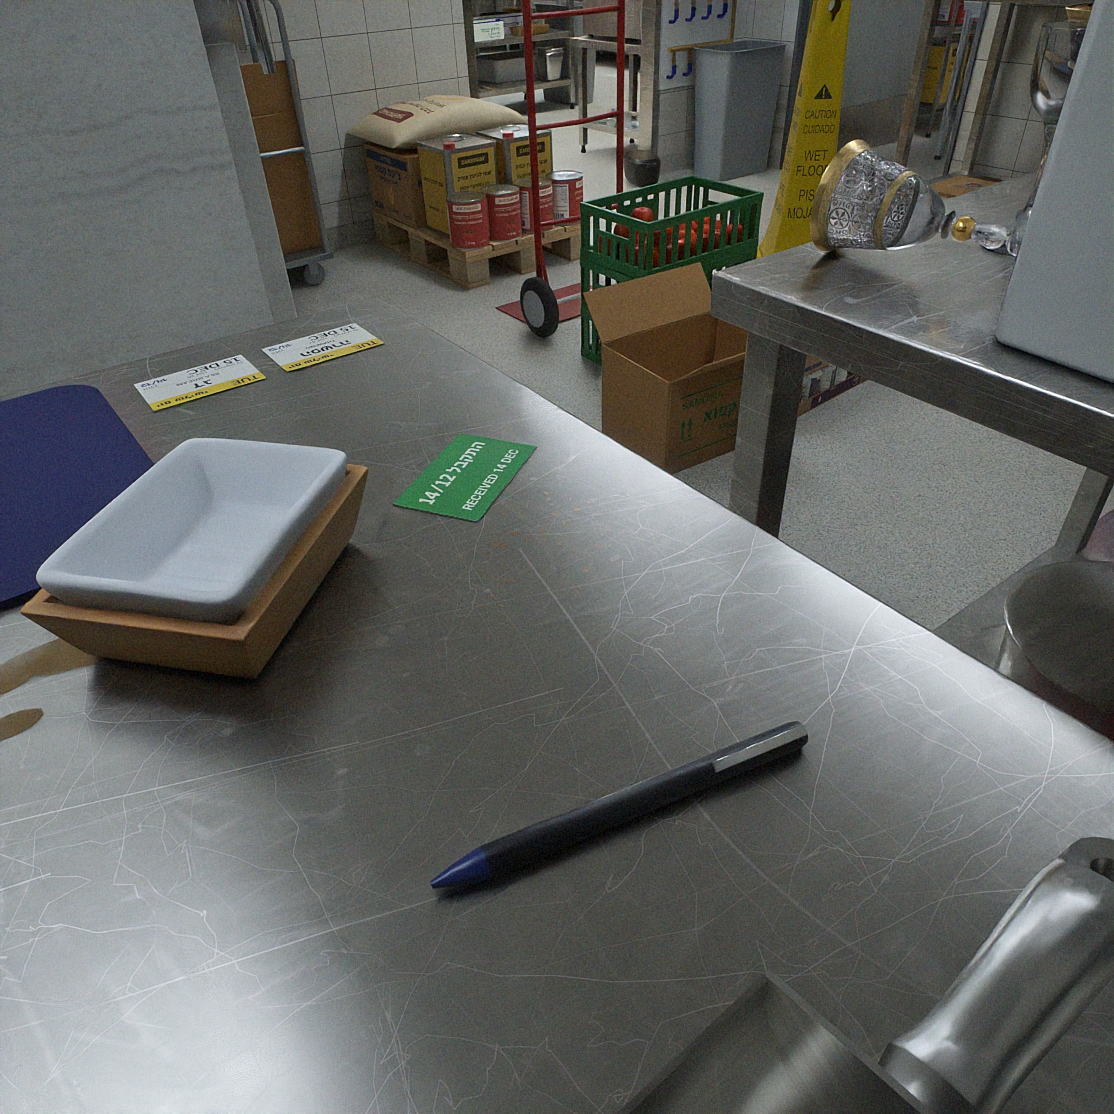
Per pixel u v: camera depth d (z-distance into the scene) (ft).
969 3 13.846
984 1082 0.564
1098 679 3.008
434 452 1.586
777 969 0.792
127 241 4.622
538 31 19.135
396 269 11.425
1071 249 1.679
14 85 4.022
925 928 0.819
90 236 4.506
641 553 1.315
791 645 1.140
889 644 1.135
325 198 11.734
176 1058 0.747
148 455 1.612
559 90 21.137
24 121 4.109
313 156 11.371
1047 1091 0.704
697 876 0.871
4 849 0.924
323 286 10.979
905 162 11.297
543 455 1.564
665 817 0.929
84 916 0.858
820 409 7.849
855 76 14.915
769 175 14.804
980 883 0.855
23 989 0.800
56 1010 0.784
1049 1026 0.596
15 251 4.340
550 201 10.819
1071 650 3.126
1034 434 1.764
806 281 2.247
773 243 10.531
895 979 0.781
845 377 7.991
